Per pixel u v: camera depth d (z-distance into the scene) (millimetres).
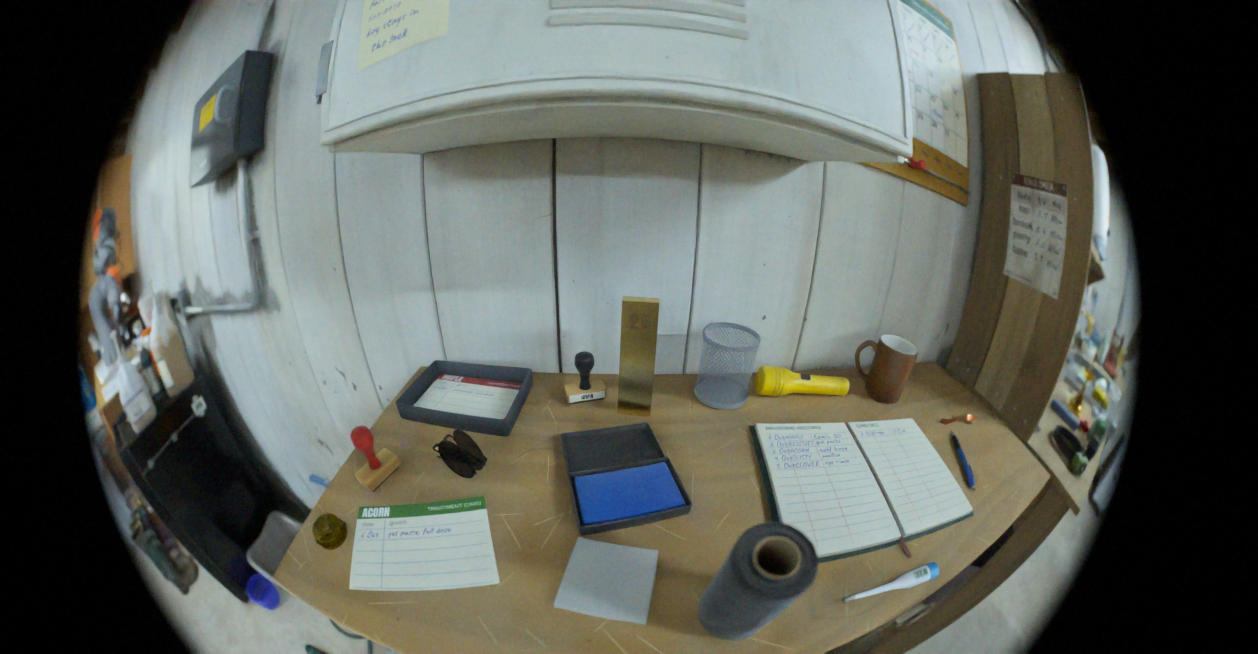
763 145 350
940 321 508
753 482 327
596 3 170
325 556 189
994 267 380
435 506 284
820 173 414
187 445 380
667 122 285
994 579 184
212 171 292
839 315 506
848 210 434
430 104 201
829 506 267
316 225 440
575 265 479
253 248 445
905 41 276
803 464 330
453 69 190
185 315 475
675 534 274
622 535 275
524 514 293
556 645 170
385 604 169
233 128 257
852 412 421
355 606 155
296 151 379
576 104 224
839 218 440
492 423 388
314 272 475
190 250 420
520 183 432
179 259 424
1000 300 368
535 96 209
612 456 371
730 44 183
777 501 288
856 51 169
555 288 501
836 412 426
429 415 396
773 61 186
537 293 495
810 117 203
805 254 466
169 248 401
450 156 412
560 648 168
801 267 474
